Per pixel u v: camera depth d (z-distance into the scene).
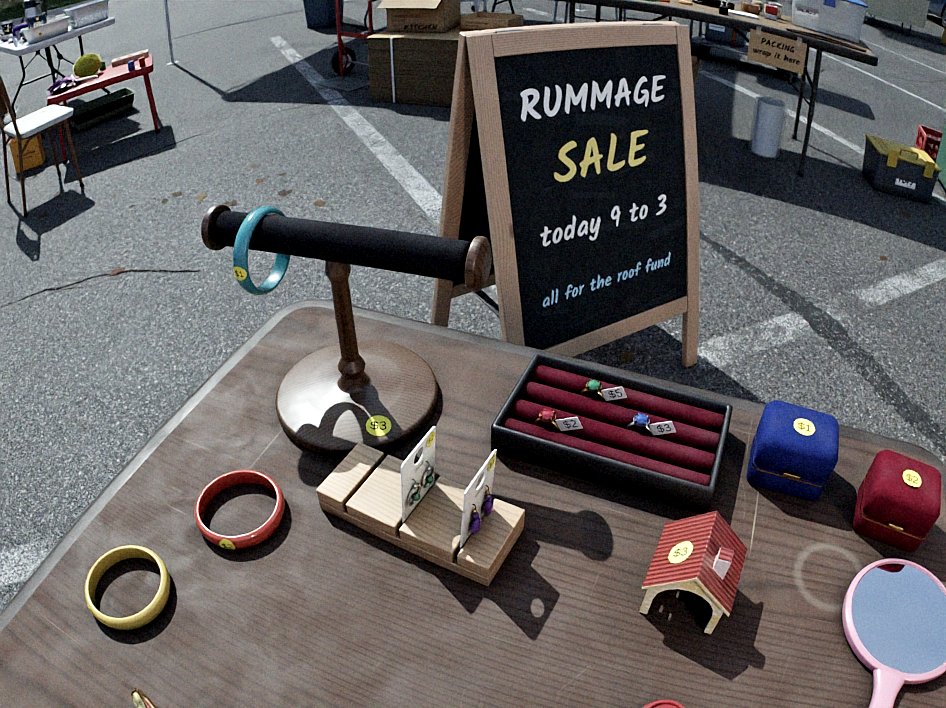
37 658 0.389
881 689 0.362
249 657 0.416
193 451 0.570
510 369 0.659
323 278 2.185
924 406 1.669
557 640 0.433
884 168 2.843
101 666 0.394
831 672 0.390
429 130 3.289
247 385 0.641
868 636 0.399
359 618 0.447
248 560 0.482
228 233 0.532
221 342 1.920
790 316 2.018
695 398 0.581
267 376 0.651
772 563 0.472
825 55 5.956
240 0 8.771
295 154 3.085
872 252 2.391
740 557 0.432
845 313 2.039
